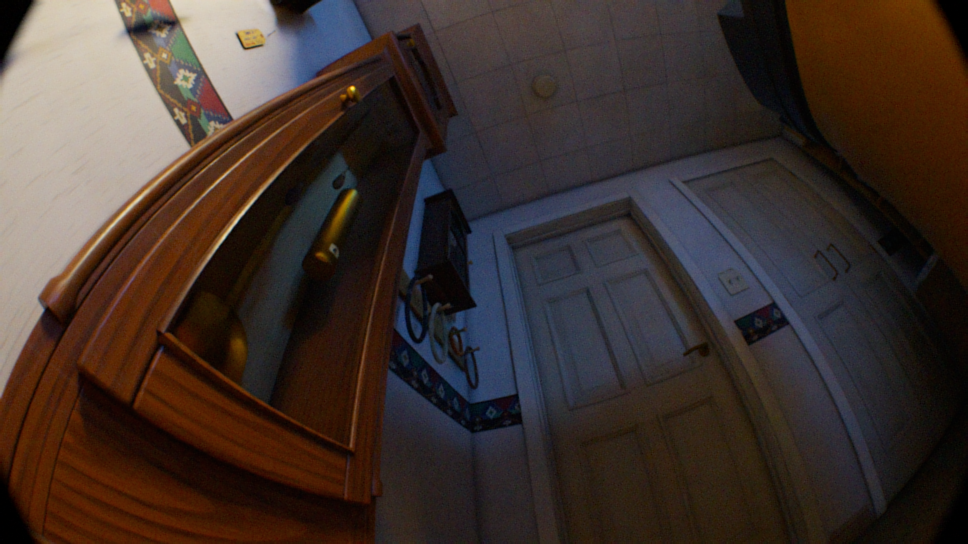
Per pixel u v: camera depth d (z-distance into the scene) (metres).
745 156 1.596
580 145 1.736
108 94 0.142
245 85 0.417
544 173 1.856
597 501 0.851
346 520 0.183
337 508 0.182
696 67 1.351
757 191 1.362
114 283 0.081
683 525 0.663
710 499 0.683
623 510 0.789
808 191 1.194
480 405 1.158
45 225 0.082
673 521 0.688
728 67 1.317
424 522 0.579
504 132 1.659
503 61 1.378
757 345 0.877
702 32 1.188
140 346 0.083
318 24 0.722
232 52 0.373
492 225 1.945
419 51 0.953
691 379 1.008
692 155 1.781
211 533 0.082
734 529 0.569
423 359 0.915
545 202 1.931
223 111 0.363
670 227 1.436
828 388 0.611
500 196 1.949
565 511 0.855
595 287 1.488
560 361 1.283
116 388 0.063
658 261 1.449
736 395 0.880
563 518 0.814
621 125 1.645
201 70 0.304
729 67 1.315
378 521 0.449
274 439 0.147
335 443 0.193
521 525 0.790
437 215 1.285
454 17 1.196
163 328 0.097
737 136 1.655
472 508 0.838
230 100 0.379
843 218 0.970
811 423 0.588
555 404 1.161
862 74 0.158
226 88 0.367
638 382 1.094
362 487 0.201
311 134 0.277
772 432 0.655
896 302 0.566
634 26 1.222
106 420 0.057
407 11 1.148
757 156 1.536
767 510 0.545
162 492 0.070
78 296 0.058
